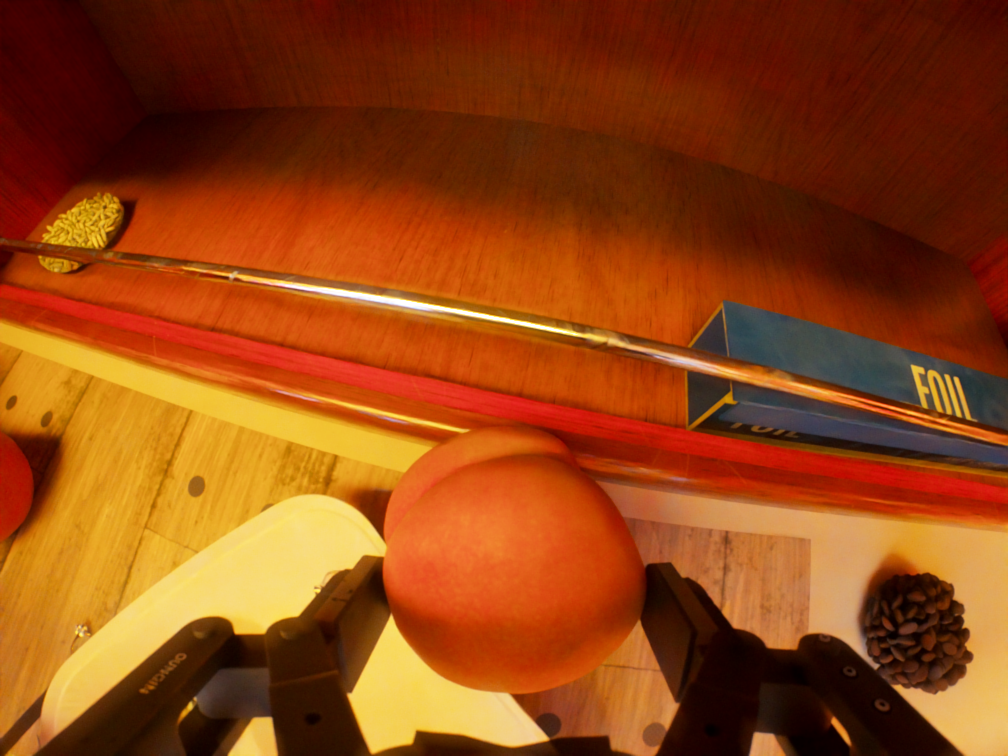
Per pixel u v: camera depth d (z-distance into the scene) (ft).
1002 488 0.553
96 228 0.783
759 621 0.586
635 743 0.498
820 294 0.874
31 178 0.825
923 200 0.924
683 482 0.550
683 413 0.713
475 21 0.852
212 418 0.697
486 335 0.762
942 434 0.530
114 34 0.870
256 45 0.935
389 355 0.733
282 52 0.958
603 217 0.922
